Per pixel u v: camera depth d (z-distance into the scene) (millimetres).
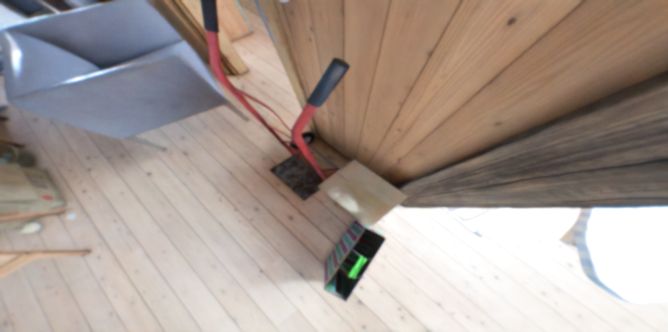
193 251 1212
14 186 1173
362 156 1144
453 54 311
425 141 566
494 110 341
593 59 213
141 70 892
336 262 951
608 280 415
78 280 1155
